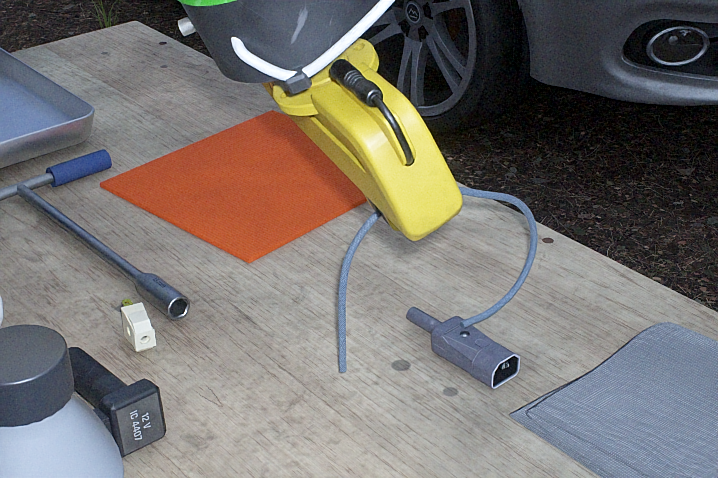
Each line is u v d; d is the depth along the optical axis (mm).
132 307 807
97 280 884
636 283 874
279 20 573
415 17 2882
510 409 745
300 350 803
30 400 412
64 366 420
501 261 903
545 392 760
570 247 920
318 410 746
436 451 711
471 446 715
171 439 723
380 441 719
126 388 702
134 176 1024
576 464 700
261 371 783
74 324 833
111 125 1128
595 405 737
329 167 1036
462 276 884
